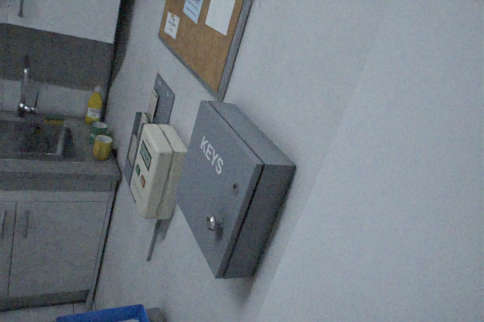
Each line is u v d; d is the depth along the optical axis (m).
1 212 1.774
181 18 1.325
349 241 0.461
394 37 0.426
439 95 0.377
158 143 1.218
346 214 0.468
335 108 0.700
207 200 0.898
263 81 0.904
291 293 0.544
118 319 1.228
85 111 2.294
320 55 0.743
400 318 0.397
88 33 1.827
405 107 0.408
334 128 0.698
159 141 1.232
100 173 1.852
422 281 0.379
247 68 0.969
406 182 0.401
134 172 1.374
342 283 0.466
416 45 0.402
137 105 1.768
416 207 0.390
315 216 0.514
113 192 1.965
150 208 1.268
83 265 2.101
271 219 0.823
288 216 0.793
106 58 2.201
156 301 1.398
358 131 0.461
